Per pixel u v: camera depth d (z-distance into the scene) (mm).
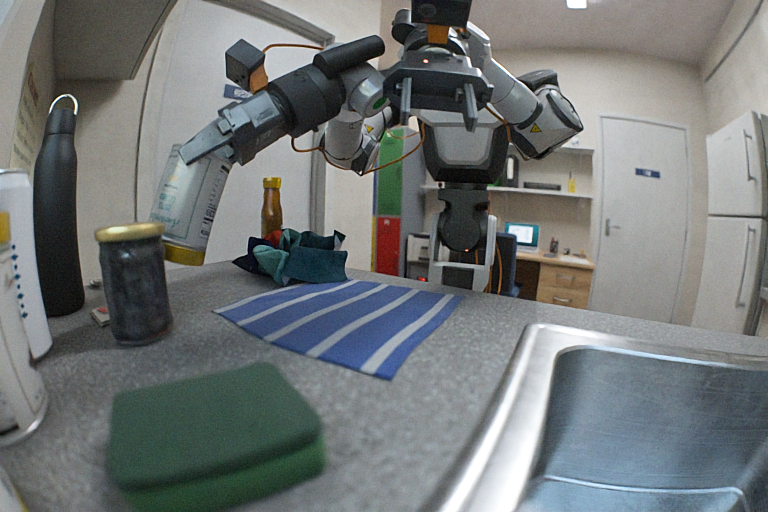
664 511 125
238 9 876
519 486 96
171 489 64
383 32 2210
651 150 1681
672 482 149
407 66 273
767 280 393
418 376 200
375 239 2916
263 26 1014
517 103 394
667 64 1321
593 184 2072
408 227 2821
